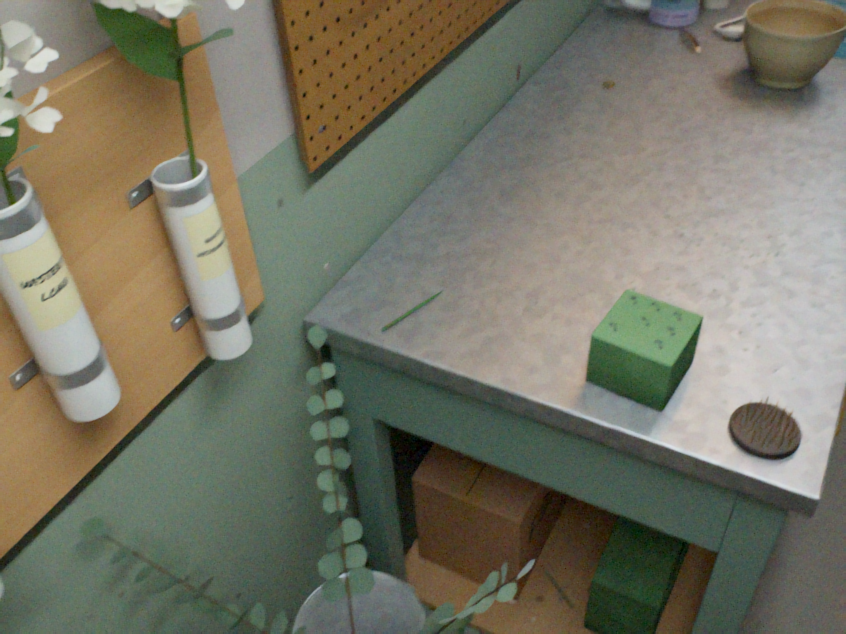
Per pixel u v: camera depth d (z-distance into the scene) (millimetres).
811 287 998
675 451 828
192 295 762
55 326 600
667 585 1293
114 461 796
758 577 917
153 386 785
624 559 1321
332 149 935
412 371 962
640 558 1321
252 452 1016
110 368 671
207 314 773
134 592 885
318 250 1016
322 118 899
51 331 601
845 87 1366
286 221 937
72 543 777
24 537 721
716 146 1250
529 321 979
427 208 1167
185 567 859
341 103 924
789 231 1083
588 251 1074
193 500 933
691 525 918
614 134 1292
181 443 883
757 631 1612
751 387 883
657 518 940
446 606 873
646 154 1243
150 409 791
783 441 815
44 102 590
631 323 864
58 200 626
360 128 975
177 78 623
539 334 962
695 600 1433
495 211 1153
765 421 835
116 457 797
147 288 739
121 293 712
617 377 869
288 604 1230
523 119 1343
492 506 1314
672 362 819
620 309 882
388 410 1073
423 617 1041
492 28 1282
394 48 992
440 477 1362
